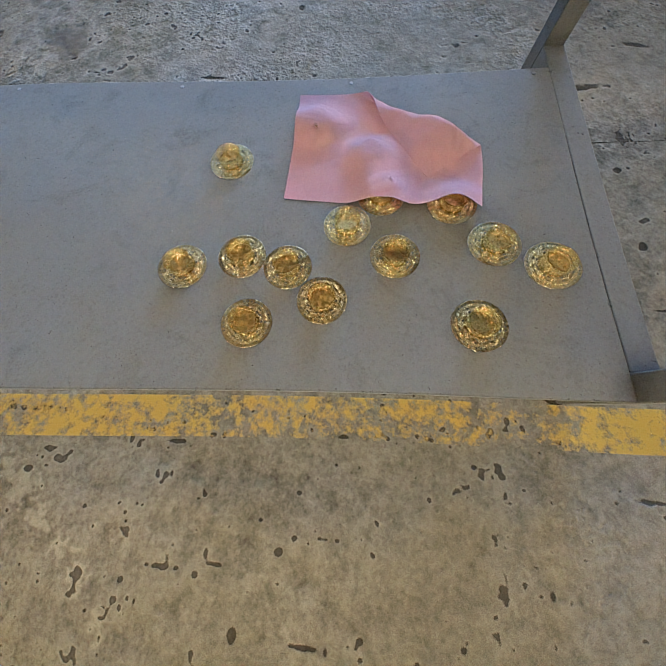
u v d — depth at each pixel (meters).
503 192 0.495
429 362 0.416
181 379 0.425
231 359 0.430
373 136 0.535
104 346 0.445
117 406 0.595
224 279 0.470
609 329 0.420
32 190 0.538
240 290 0.463
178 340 0.443
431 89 0.570
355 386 0.411
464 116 0.546
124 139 0.566
